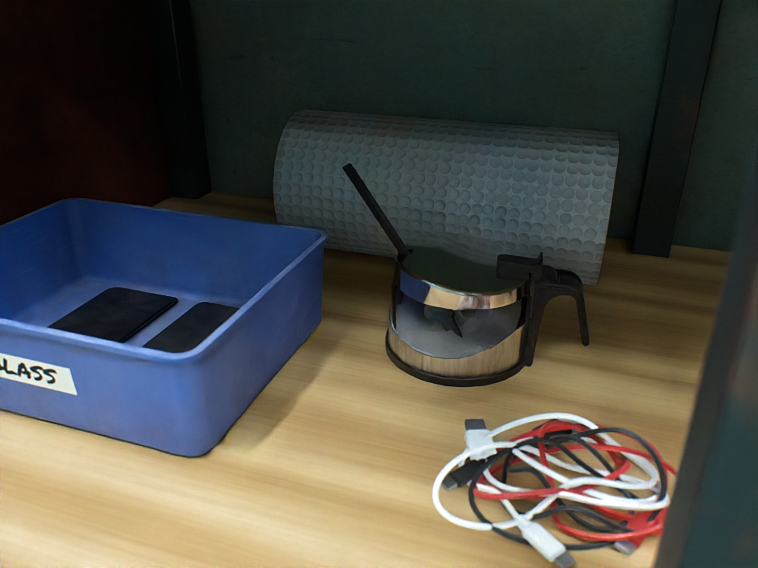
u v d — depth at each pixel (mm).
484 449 383
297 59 776
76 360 395
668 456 408
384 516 366
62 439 425
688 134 616
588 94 687
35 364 410
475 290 449
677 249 689
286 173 628
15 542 351
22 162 627
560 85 692
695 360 503
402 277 473
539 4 667
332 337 536
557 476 360
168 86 780
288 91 797
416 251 496
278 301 461
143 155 789
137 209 579
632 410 449
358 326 551
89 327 535
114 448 417
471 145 577
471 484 377
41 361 407
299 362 503
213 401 399
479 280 463
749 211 165
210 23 794
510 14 680
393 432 430
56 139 662
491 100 722
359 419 442
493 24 689
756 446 165
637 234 671
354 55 752
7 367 421
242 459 407
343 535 354
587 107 692
